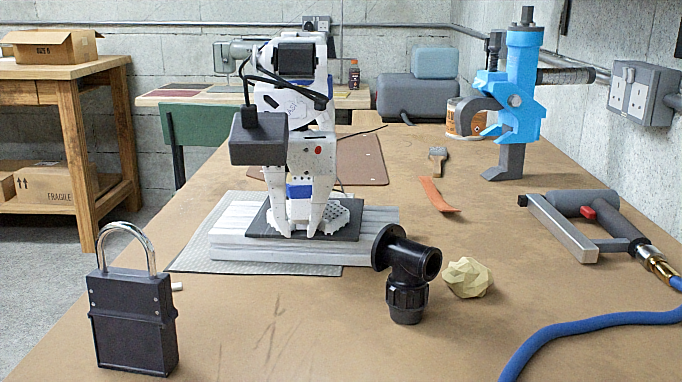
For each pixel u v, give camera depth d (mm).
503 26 1919
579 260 749
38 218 3248
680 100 819
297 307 648
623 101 948
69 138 2620
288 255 743
